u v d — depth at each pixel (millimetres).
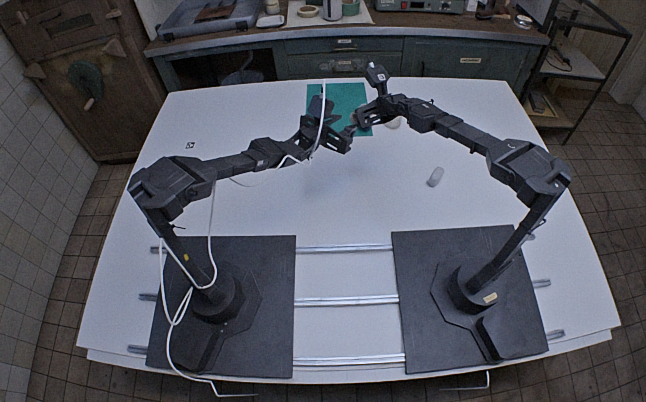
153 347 681
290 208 945
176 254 508
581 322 679
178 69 1818
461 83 1293
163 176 437
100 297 782
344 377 666
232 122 1188
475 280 615
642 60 1964
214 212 947
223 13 1439
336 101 1229
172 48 1337
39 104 1481
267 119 1186
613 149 2023
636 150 2012
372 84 711
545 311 712
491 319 646
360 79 1318
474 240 825
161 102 1626
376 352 694
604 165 1927
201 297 681
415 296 746
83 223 1812
